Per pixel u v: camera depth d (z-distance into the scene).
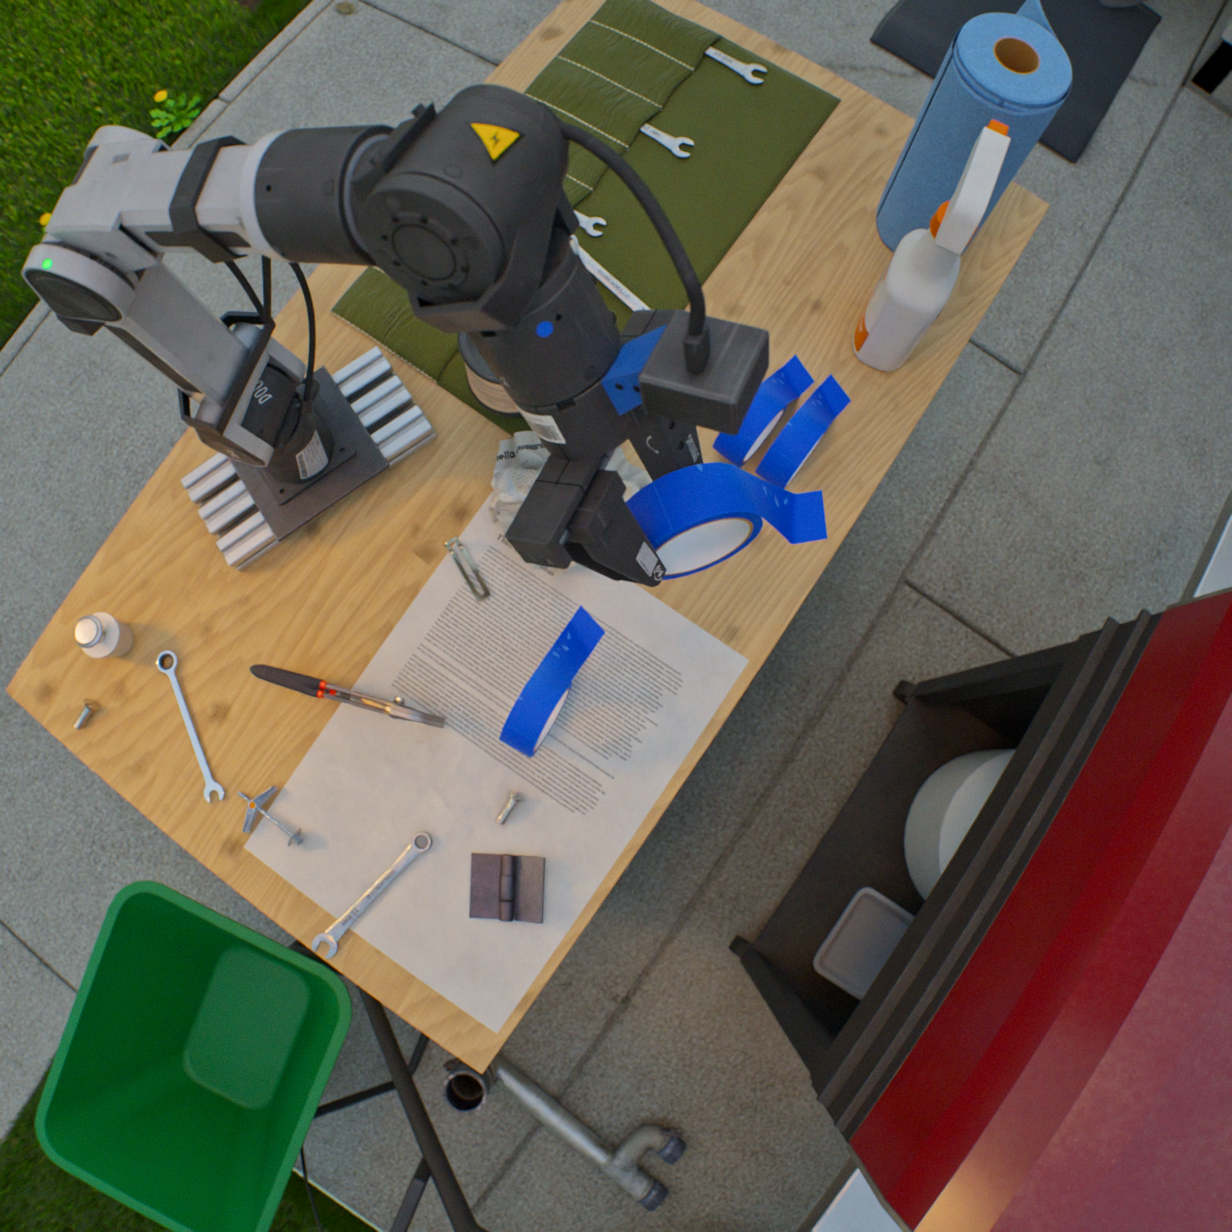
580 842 0.822
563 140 0.335
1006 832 0.885
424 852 0.819
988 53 0.667
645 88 0.949
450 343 0.895
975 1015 0.711
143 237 0.393
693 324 0.331
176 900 1.094
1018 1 1.989
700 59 0.961
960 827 1.271
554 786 0.830
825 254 0.921
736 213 0.926
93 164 0.399
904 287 0.759
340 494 0.836
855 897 1.492
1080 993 0.620
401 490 0.875
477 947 0.805
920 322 0.786
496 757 0.834
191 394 0.646
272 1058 1.273
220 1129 1.199
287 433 0.747
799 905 1.533
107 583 0.858
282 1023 1.282
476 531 0.868
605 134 0.937
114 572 0.860
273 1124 1.193
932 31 1.957
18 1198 1.505
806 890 1.537
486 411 0.887
